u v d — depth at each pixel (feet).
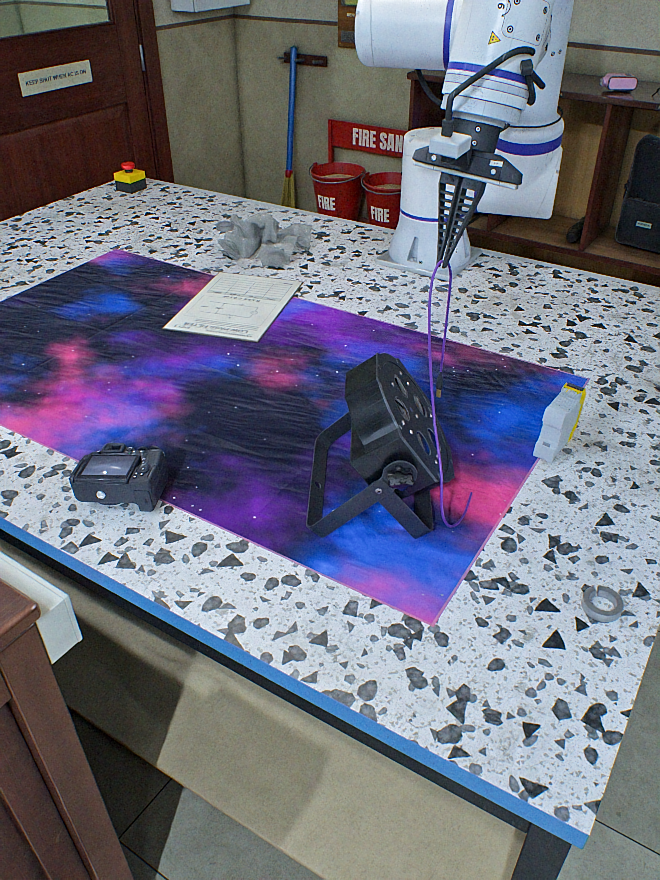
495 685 2.705
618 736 2.532
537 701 2.649
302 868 4.851
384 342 4.817
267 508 3.502
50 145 9.381
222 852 4.935
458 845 4.235
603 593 3.032
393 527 3.393
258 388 4.366
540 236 9.336
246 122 12.155
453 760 2.466
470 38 2.612
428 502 3.451
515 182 2.789
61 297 5.393
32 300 5.356
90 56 9.415
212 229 6.514
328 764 4.650
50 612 3.026
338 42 10.497
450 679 2.728
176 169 11.359
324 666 2.778
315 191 11.063
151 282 5.597
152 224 6.628
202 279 5.636
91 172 10.059
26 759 3.297
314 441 3.935
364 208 11.722
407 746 2.559
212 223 6.637
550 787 2.386
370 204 10.604
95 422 4.085
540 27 2.591
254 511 3.484
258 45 11.292
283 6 10.727
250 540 3.326
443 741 2.524
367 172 10.730
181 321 5.046
